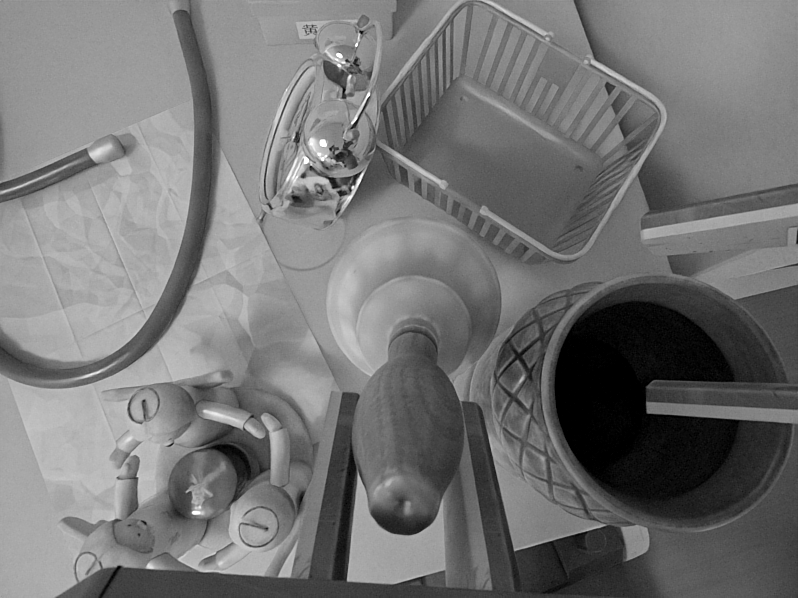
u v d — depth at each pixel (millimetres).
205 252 401
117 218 405
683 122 421
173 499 301
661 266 412
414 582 869
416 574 355
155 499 313
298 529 296
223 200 412
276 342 387
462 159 424
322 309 395
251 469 340
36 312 386
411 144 421
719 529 1104
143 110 429
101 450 366
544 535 364
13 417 370
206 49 444
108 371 366
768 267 745
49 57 437
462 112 434
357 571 355
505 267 408
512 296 403
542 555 904
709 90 386
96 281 393
